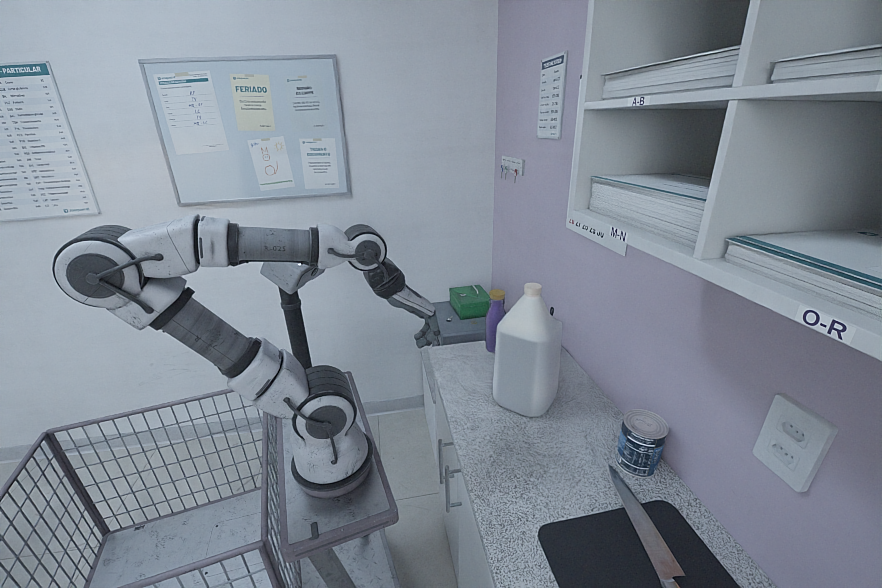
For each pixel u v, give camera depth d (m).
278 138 1.593
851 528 0.490
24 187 1.494
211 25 1.413
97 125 1.468
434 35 1.558
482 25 1.573
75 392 1.877
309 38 1.486
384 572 1.292
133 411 0.967
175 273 0.553
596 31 0.521
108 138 1.492
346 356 2.070
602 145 0.586
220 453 1.993
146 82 1.431
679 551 0.655
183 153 1.551
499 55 1.604
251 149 1.591
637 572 0.627
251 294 1.845
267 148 1.600
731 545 0.663
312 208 1.740
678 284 0.764
